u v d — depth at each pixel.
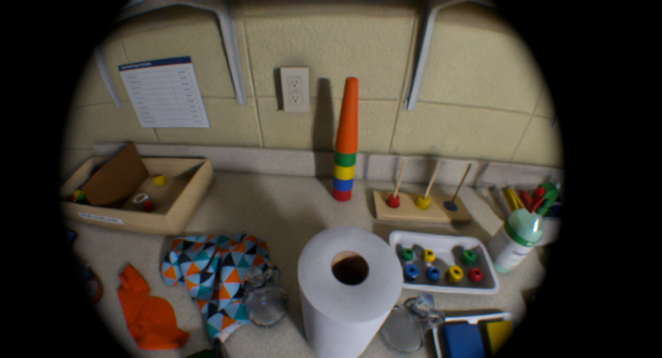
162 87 0.636
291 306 0.437
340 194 0.653
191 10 0.498
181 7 0.494
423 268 0.489
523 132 0.581
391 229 0.583
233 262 0.454
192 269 0.456
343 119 0.516
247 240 0.506
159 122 0.718
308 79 0.568
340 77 0.569
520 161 0.640
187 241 0.547
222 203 0.671
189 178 0.753
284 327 0.405
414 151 0.675
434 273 0.452
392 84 0.562
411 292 0.450
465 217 0.580
